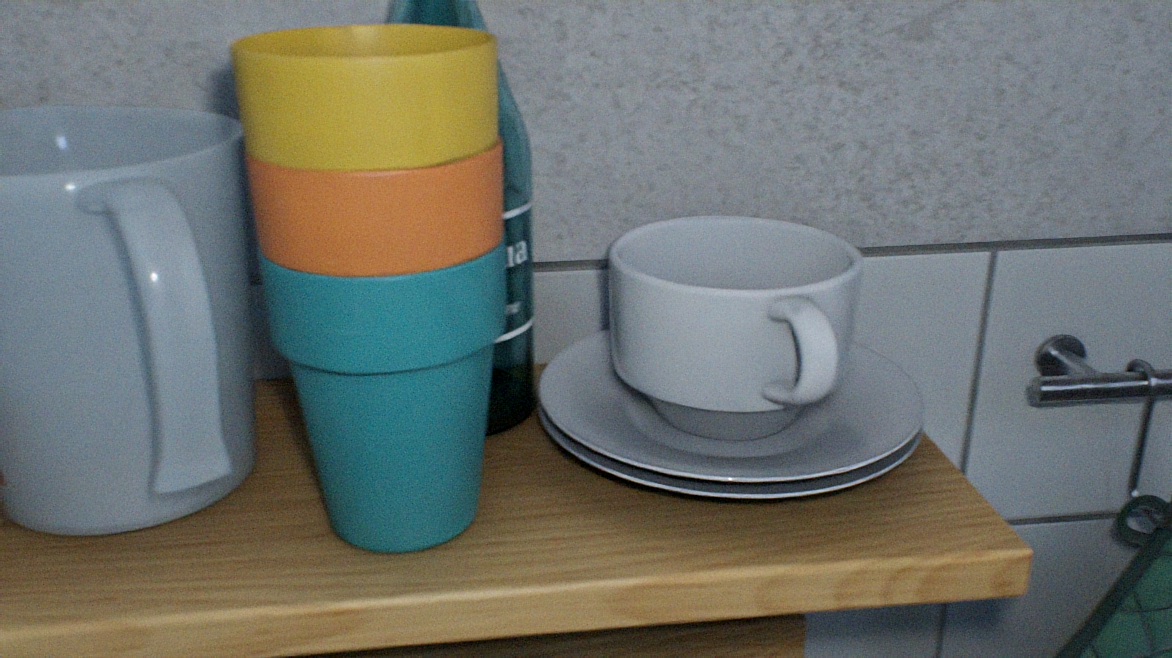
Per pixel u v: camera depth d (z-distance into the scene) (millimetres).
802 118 486
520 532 370
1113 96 500
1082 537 579
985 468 555
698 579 347
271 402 464
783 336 366
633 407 427
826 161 494
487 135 318
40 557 359
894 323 518
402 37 354
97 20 435
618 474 371
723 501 388
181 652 333
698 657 556
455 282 318
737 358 368
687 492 360
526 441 430
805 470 363
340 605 335
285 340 327
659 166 486
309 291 312
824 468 363
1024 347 532
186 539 367
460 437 347
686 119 479
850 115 488
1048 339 531
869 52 478
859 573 353
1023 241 518
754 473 362
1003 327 526
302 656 533
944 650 596
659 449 390
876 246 513
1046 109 498
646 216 494
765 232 437
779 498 389
